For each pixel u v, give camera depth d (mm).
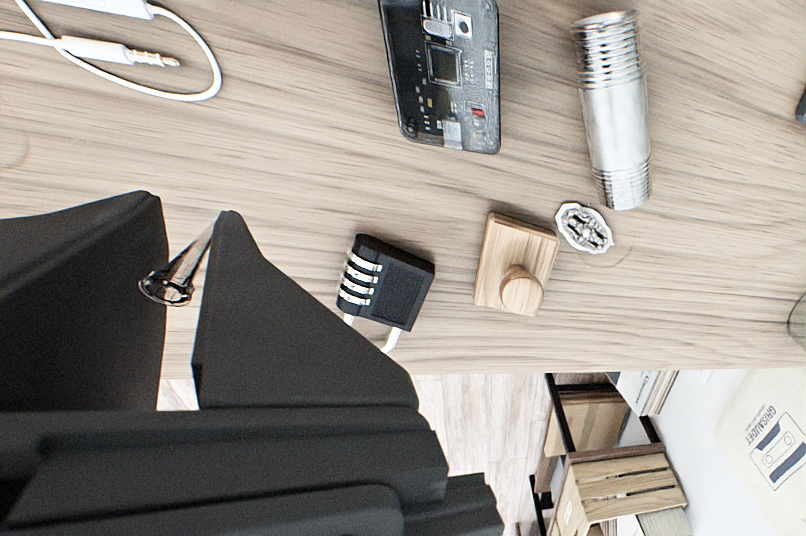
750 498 1022
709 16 188
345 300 212
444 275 236
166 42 141
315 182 184
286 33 149
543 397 1617
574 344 311
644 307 307
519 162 206
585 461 1269
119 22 135
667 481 1302
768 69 213
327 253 207
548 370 322
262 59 151
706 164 240
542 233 224
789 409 840
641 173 202
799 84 224
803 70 220
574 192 226
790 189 273
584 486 1197
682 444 1319
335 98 166
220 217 78
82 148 152
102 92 144
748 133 235
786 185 270
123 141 155
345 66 160
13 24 128
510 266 228
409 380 54
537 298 220
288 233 195
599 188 210
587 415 1568
